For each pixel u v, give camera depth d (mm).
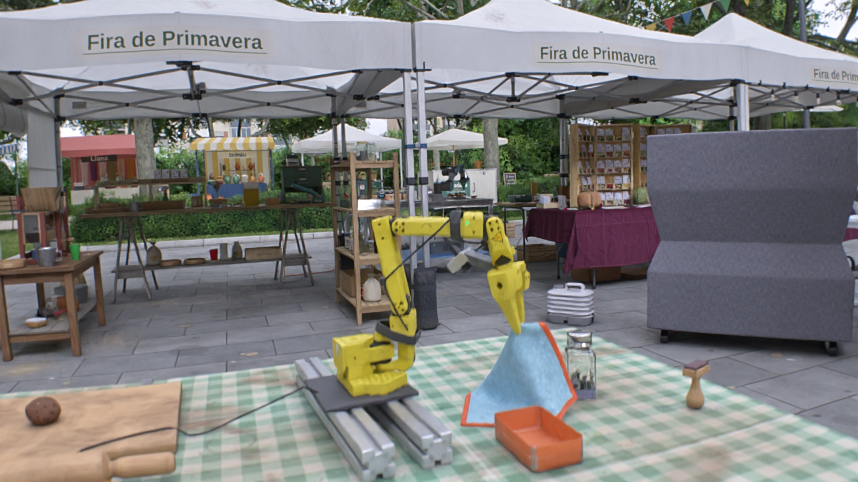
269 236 10998
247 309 5088
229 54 3721
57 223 4196
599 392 937
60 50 3390
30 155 5123
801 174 3137
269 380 1049
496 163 14879
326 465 725
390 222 852
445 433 715
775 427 764
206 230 11323
